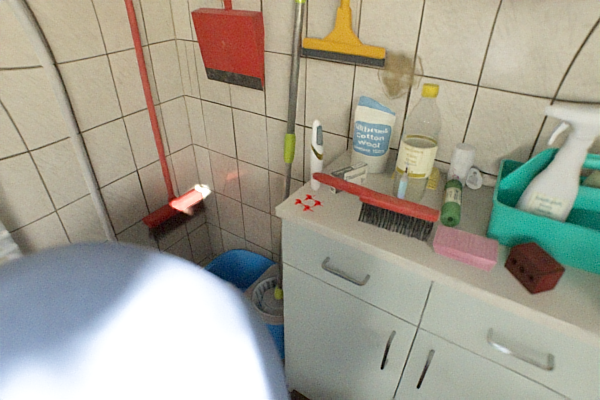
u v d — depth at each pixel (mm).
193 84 1332
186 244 1677
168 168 1440
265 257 1532
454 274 645
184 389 290
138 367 279
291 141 1058
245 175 1415
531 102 763
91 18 1010
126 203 1324
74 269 332
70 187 1120
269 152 1280
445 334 726
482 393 747
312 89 1058
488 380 720
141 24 1141
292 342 1089
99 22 1030
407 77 887
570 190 626
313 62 1014
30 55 924
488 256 642
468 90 824
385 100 950
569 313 572
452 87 841
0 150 933
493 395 732
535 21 697
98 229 1257
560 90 726
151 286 342
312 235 807
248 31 998
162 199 1466
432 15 790
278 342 1327
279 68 1086
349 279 756
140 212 1393
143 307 318
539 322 580
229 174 1468
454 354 739
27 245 1061
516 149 826
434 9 781
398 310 769
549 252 663
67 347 269
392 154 1014
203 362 314
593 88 701
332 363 1019
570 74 707
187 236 1665
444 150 925
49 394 249
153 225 1352
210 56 1143
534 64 728
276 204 1394
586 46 681
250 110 1234
